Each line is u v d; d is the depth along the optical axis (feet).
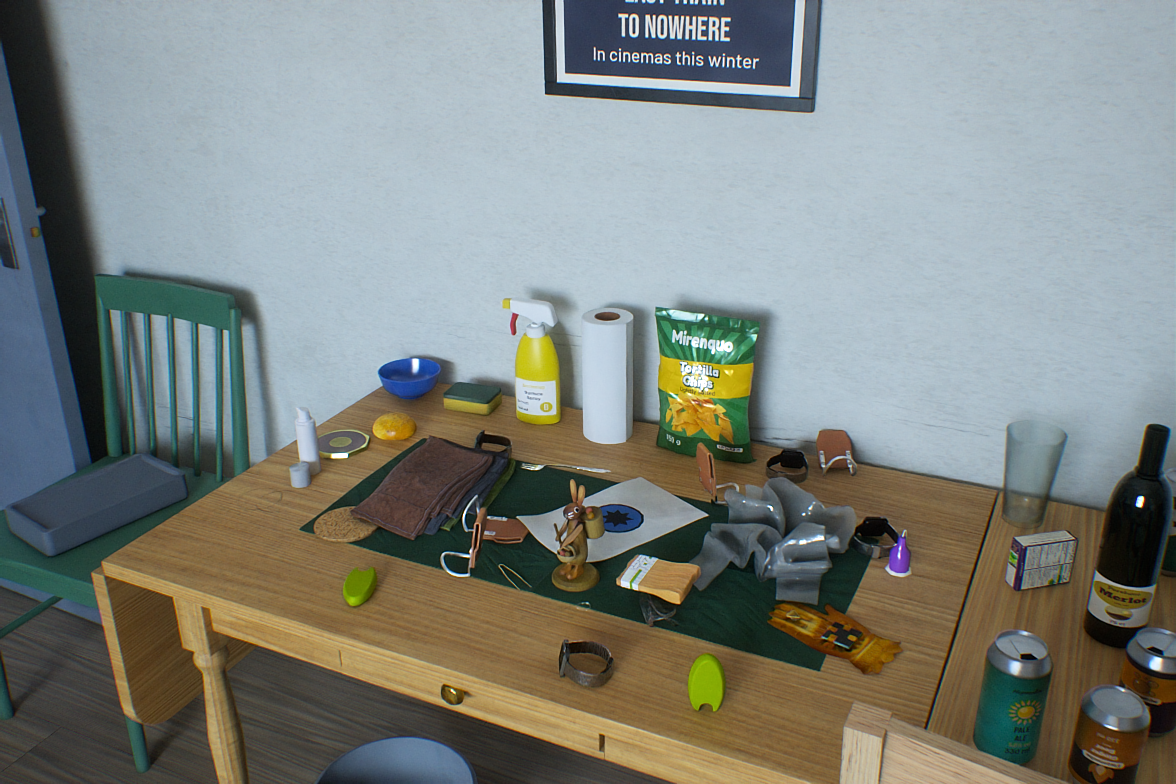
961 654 4.653
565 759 7.516
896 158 5.583
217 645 5.592
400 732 7.777
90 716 7.968
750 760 4.100
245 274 7.817
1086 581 5.135
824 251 5.924
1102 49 5.013
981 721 4.042
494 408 6.892
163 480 7.730
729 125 5.896
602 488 5.976
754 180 5.948
